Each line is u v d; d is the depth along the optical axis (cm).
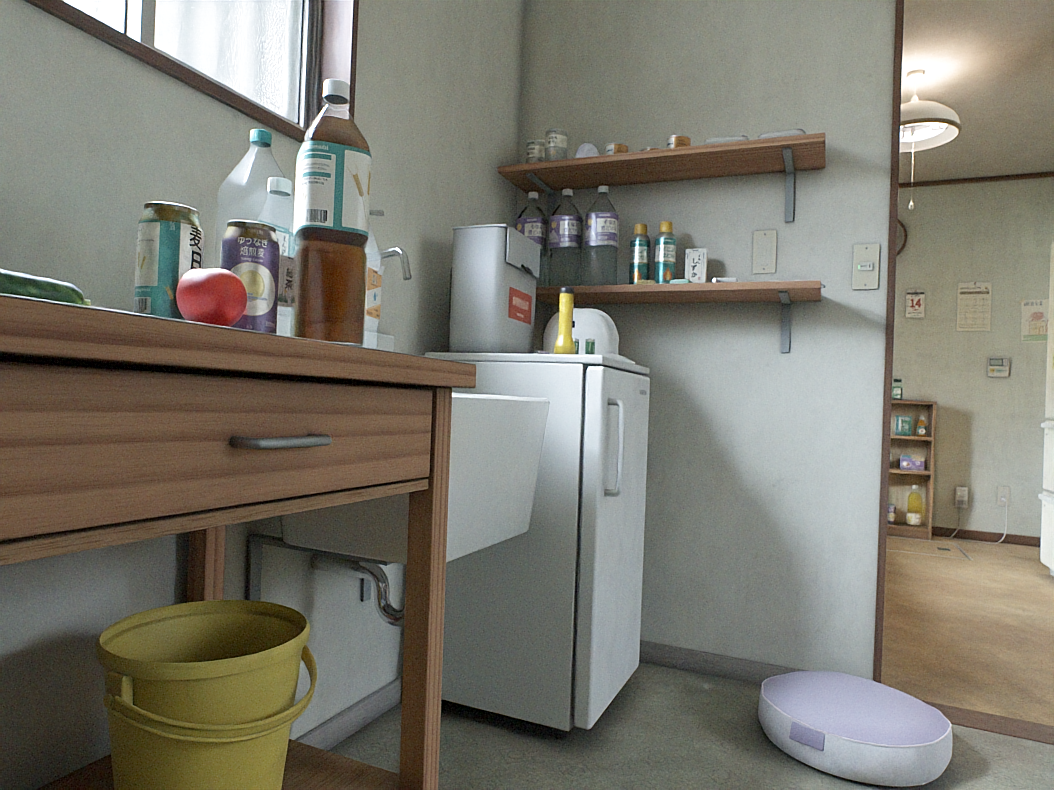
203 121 125.5
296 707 90.1
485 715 184.7
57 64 101.6
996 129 415.2
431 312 199.8
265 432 71.7
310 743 156.8
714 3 222.7
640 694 202.7
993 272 494.1
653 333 229.5
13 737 99.3
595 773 157.8
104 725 111.9
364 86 167.9
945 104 385.9
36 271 99.9
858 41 204.8
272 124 139.3
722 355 220.1
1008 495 487.7
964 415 500.2
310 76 164.3
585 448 168.6
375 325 175.4
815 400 208.4
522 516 151.6
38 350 47.4
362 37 166.5
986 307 495.2
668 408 227.0
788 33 213.1
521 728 178.2
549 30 246.9
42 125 100.0
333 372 75.9
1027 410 484.4
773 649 212.2
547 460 172.6
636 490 199.3
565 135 226.5
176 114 120.2
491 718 183.1
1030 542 481.9
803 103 211.0
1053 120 399.4
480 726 178.3
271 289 80.1
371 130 171.0
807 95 210.6
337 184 84.1
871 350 202.2
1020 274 487.3
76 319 49.7
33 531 50.8
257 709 87.6
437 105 198.8
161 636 101.7
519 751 166.3
